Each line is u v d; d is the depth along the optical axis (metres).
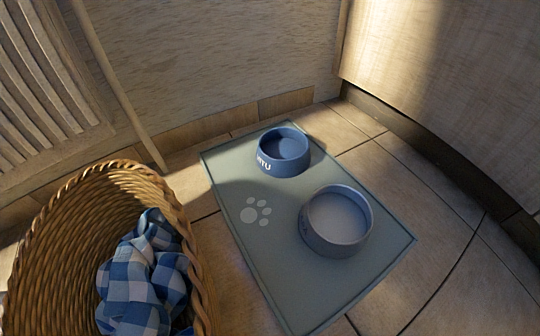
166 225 0.288
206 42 0.326
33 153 0.201
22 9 0.098
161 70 0.319
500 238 0.250
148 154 0.420
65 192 0.197
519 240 0.228
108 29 0.224
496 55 0.171
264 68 0.428
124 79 0.292
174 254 0.236
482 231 0.269
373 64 0.392
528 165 0.173
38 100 0.170
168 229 0.291
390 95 0.388
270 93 0.488
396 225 0.301
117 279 0.185
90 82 0.225
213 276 0.264
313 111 0.563
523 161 0.180
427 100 0.312
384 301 0.224
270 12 0.339
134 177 0.240
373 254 0.271
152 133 0.396
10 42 0.109
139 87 0.317
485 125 0.226
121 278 0.188
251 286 0.254
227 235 0.311
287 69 0.460
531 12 0.101
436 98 0.293
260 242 0.298
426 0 0.224
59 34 0.151
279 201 0.350
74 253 0.201
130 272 0.194
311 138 0.462
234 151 0.447
